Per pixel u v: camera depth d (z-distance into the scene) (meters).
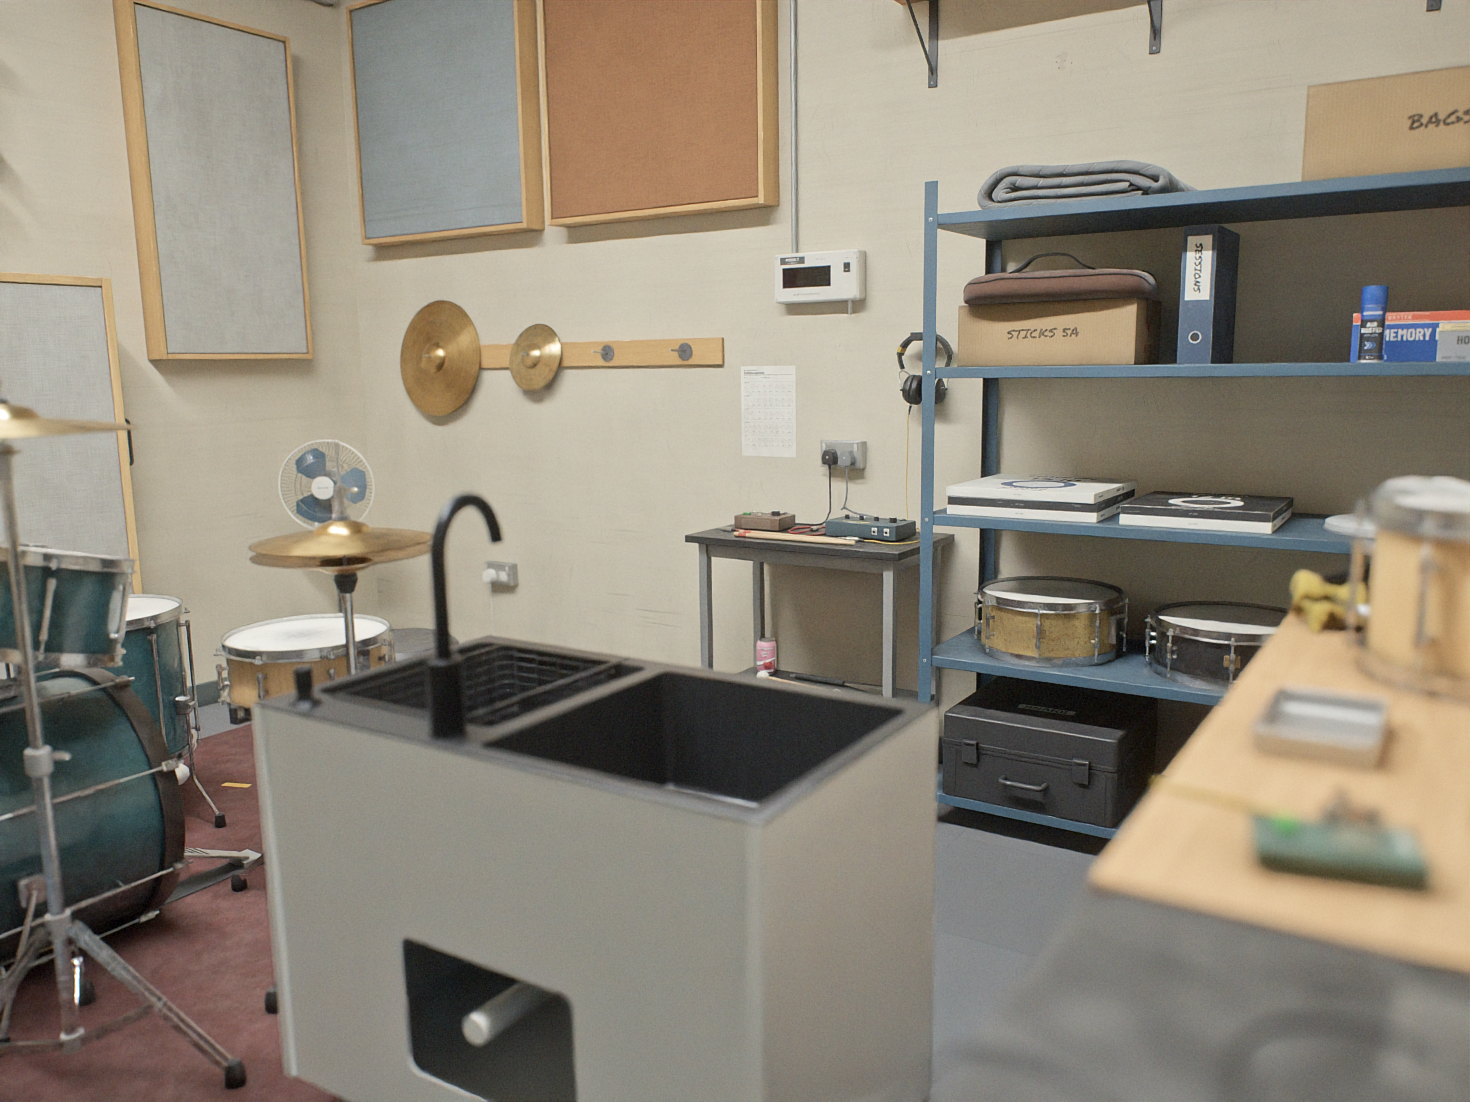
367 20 4.357
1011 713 3.008
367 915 1.647
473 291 4.388
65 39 3.719
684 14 3.590
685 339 3.860
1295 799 0.920
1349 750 0.981
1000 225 2.863
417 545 2.402
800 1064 1.360
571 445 4.230
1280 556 2.959
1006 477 3.170
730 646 3.966
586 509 4.236
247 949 2.479
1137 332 2.726
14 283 3.434
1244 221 2.851
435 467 4.647
